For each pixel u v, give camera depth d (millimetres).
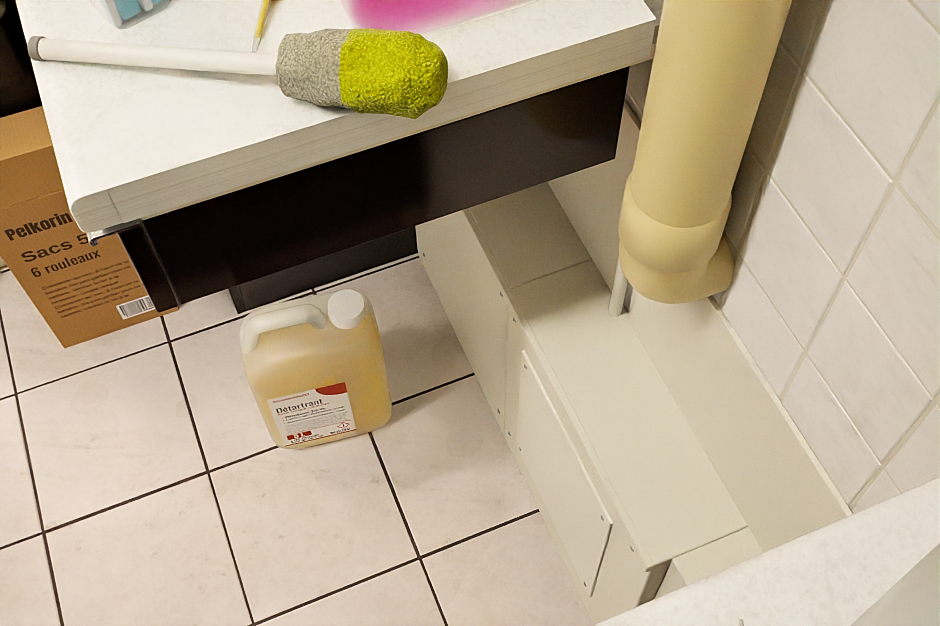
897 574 571
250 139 748
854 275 733
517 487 1527
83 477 1546
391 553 1477
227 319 1691
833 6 654
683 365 1081
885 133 647
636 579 1121
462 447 1563
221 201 800
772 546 1020
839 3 647
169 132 753
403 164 849
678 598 568
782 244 815
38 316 1699
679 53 680
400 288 1718
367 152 820
